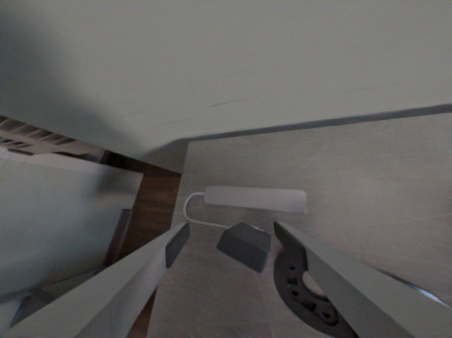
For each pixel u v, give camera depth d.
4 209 0.721
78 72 0.153
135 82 0.160
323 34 0.103
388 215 0.128
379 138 0.155
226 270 0.157
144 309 0.943
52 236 0.868
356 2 0.086
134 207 1.353
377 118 0.191
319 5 0.089
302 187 0.163
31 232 0.795
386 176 0.140
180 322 0.153
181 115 0.218
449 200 0.119
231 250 0.107
